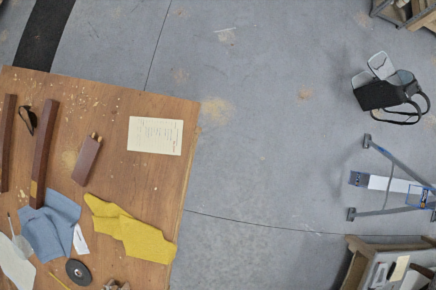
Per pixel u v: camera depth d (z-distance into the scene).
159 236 0.612
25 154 0.651
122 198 0.636
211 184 1.381
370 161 1.374
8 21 1.528
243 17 1.470
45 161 0.634
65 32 1.491
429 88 1.410
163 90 1.435
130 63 1.454
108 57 1.462
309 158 1.385
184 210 1.369
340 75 1.427
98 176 0.642
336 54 1.440
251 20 1.467
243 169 1.386
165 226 0.627
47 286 0.605
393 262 0.875
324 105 1.412
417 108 0.937
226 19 1.470
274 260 1.330
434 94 1.405
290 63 1.438
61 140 0.653
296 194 1.367
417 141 1.377
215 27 1.466
